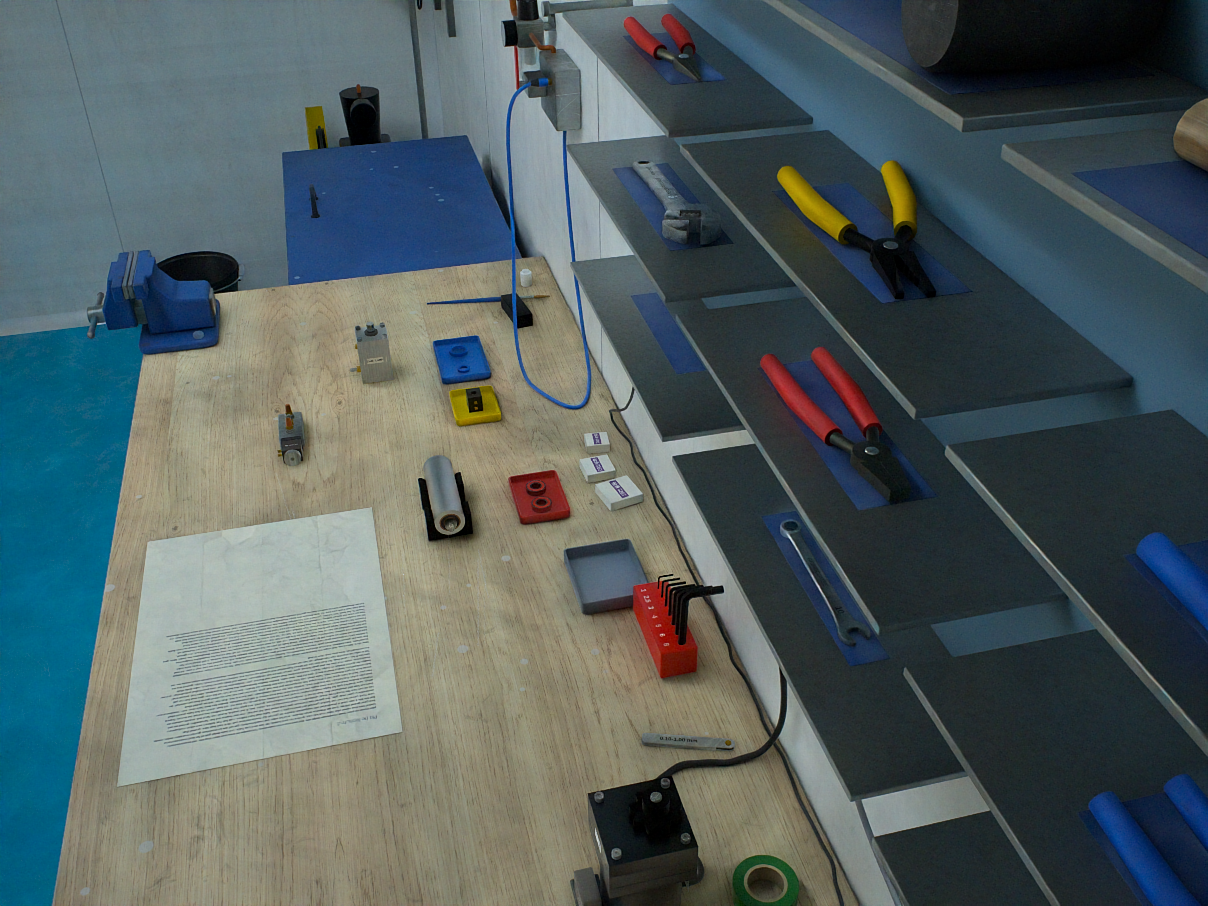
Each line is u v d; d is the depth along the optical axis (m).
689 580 1.465
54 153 3.632
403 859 1.128
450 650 1.366
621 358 1.152
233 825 1.163
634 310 1.237
